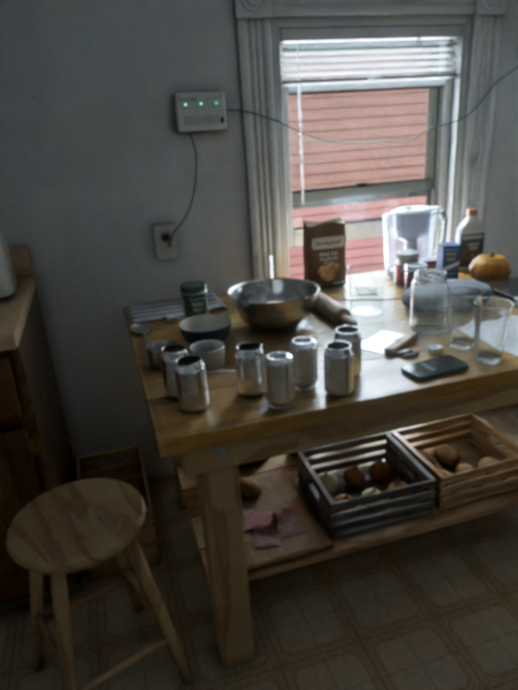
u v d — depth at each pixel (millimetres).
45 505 1358
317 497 1738
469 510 1730
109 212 1920
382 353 1448
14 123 1748
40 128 1774
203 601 1713
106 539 1232
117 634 1619
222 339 1534
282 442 1255
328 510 1632
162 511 2127
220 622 1433
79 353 2055
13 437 1447
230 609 1428
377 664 1482
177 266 2053
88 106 1793
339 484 1878
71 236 1910
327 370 1219
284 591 1730
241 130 1956
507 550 1835
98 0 1704
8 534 1267
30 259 1897
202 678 1474
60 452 1839
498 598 1658
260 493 1814
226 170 1988
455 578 1738
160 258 1992
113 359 2101
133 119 1844
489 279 1941
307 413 1188
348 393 1232
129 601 1730
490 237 2410
